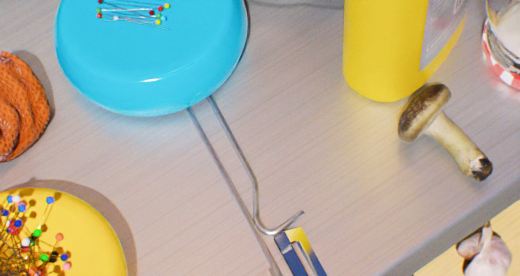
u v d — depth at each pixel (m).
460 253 1.160
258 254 0.587
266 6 0.666
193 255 0.589
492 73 0.634
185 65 0.606
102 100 0.617
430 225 0.590
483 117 0.620
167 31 0.621
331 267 0.582
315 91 0.635
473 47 0.643
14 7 0.675
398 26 0.559
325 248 0.587
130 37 0.621
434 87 0.597
